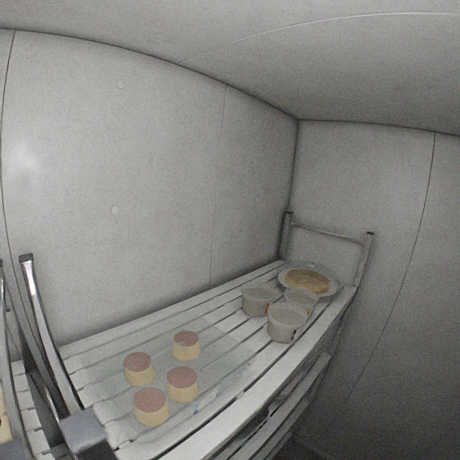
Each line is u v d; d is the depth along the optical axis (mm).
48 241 458
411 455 831
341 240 1081
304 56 444
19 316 428
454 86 333
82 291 550
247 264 1102
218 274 960
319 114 934
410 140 778
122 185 565
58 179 441
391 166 860
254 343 629
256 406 429
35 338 467
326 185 1087
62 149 428
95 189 515
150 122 567
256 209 1036
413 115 619
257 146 923
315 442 1325
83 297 556
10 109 315
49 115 382
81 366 461
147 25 349
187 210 751
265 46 427
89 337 561
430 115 560
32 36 282
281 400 841
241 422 390
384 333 976
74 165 460
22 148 362
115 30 353
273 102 872
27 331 448
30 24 253
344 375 1145
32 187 402
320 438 1293
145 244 667
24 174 381
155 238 688
